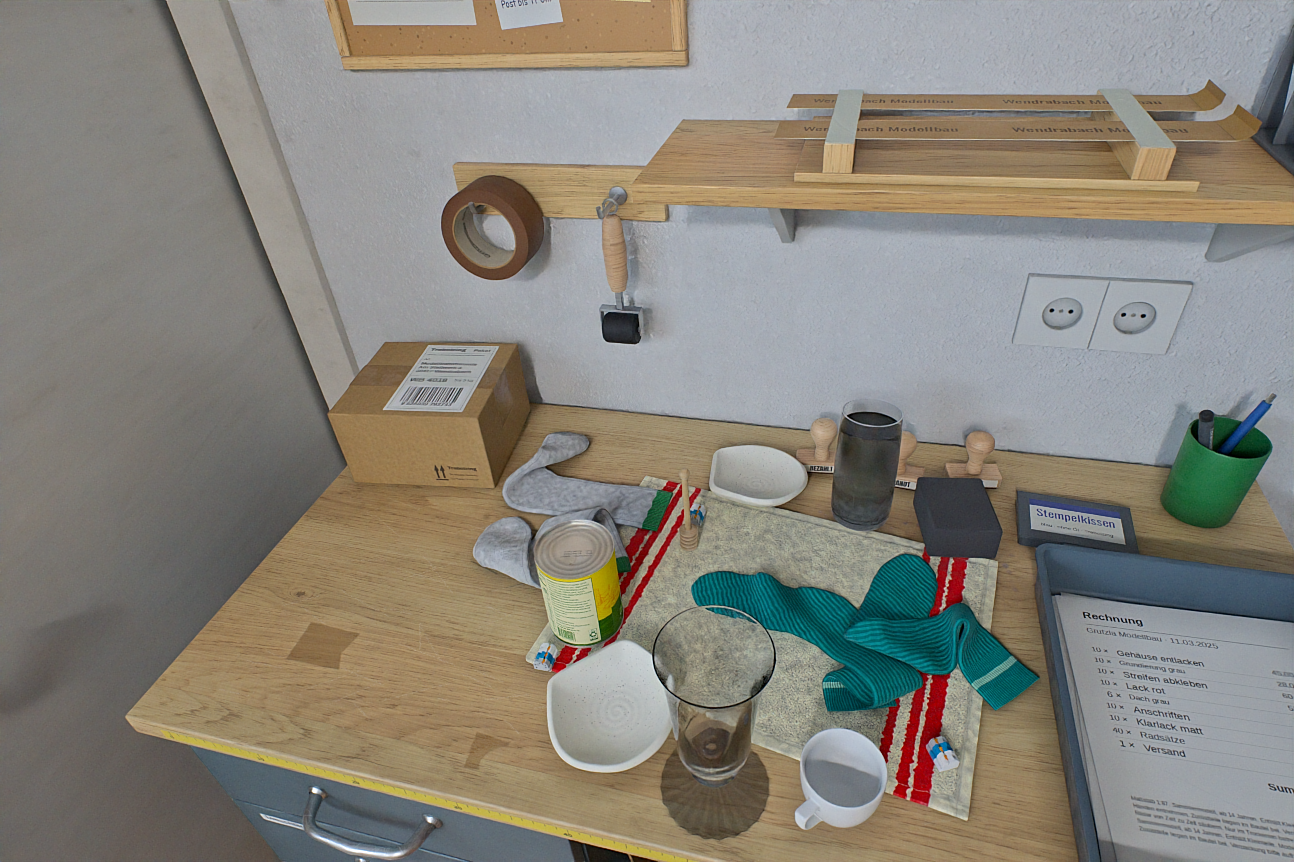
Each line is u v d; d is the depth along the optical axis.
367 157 0.944
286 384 1.133
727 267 0.910
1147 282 0.789
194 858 1.035
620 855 0.878
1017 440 0.951
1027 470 0.916
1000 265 0.826
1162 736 0.633
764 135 0.751
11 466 0.757
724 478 0.906
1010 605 0.759
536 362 1.073
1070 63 0.699
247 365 1.054
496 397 0.945
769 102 0.786
